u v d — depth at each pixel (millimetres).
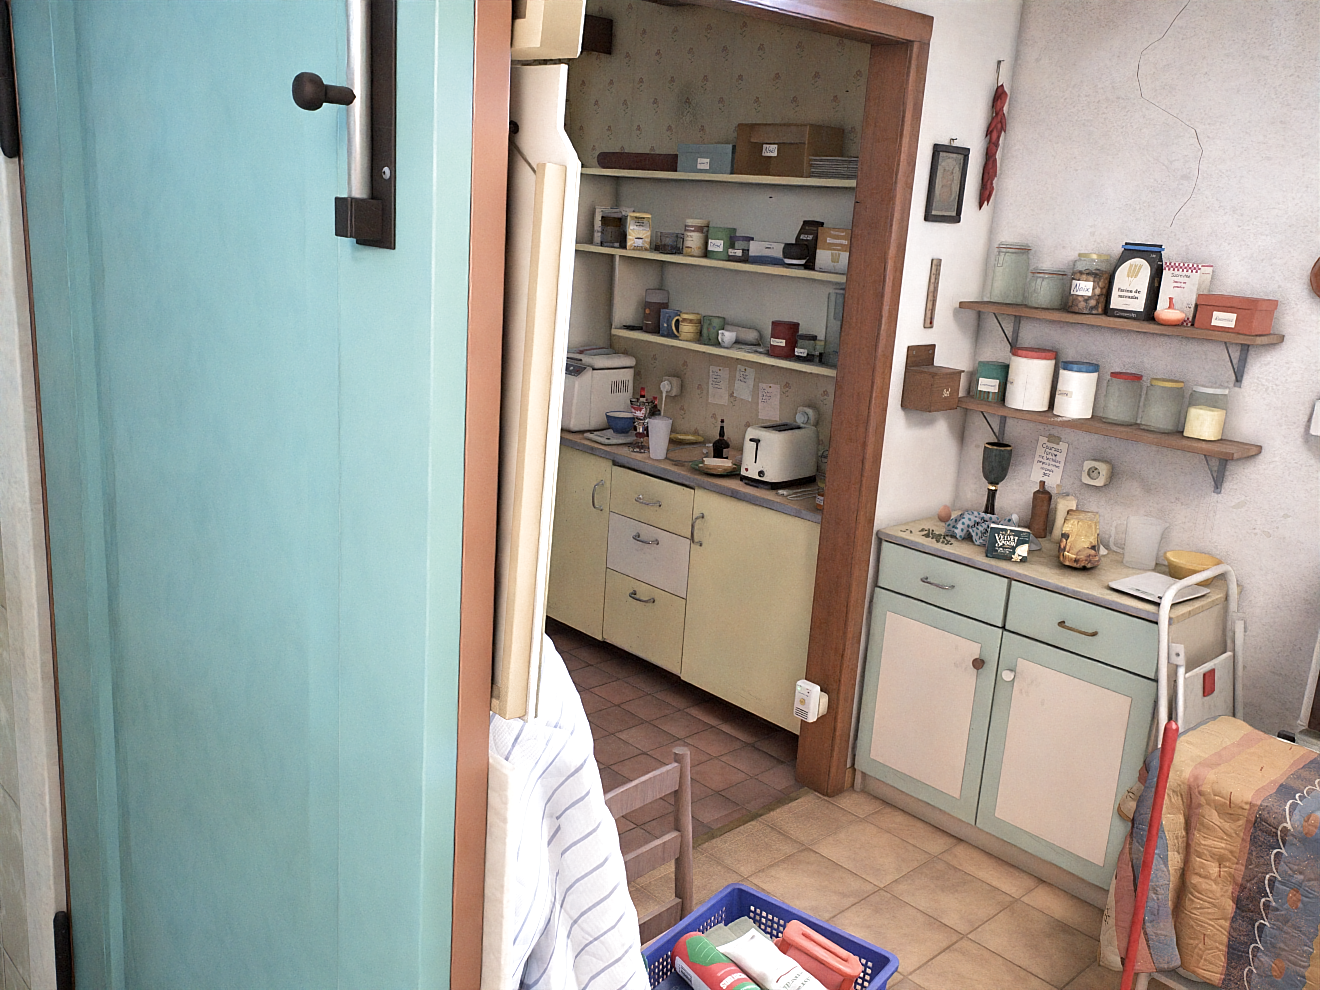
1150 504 3316
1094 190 3323
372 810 627
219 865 817
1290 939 2236
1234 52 3020
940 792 3428
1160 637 2799
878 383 3319
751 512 3812
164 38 715
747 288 4291
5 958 1234
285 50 610
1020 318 3533
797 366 3861
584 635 4817
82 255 864
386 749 608
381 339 562
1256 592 3140
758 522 3795
